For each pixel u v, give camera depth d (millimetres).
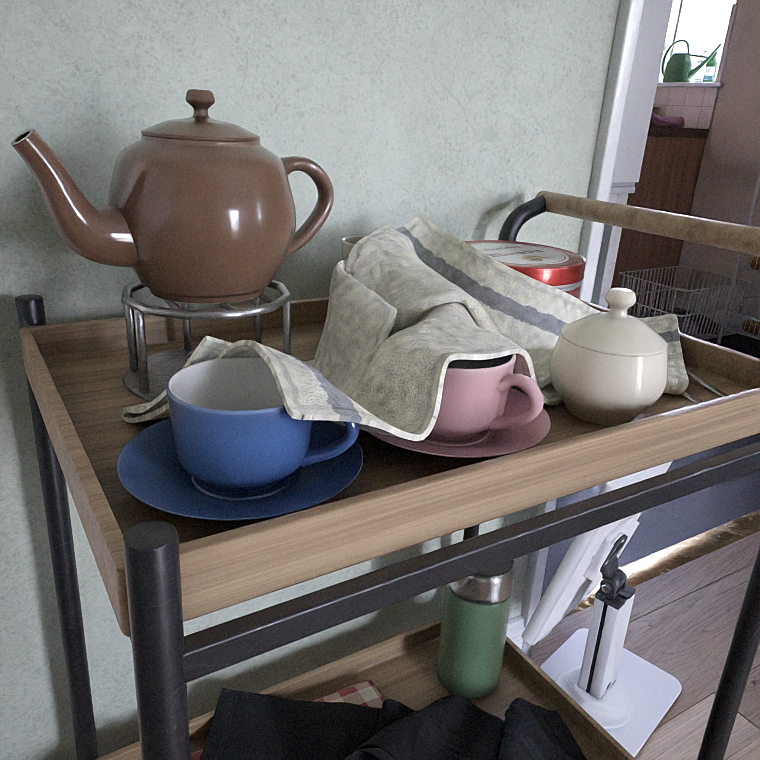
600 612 1101
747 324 3028
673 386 592
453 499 395
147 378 532
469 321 525
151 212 472
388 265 600
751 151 3186
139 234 481
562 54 867
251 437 369
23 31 570
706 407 508
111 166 638
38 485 702
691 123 3405
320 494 384
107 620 797
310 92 713
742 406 534
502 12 801
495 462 408
